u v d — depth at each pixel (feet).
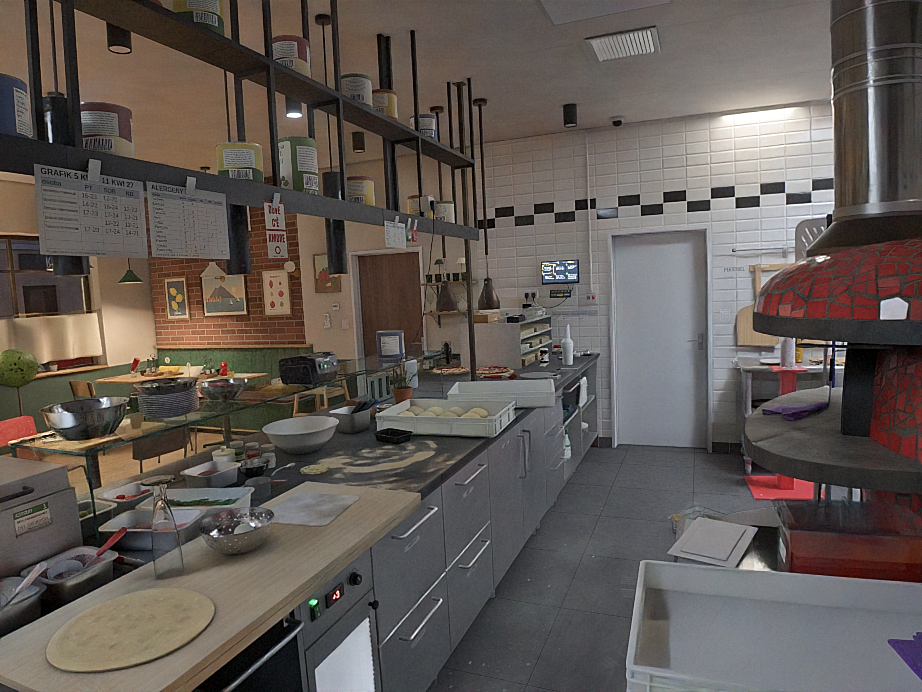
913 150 5.533
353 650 5.374
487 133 17.448
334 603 5.042
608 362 17.989
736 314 16.456
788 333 5.628
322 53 10.904
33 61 4.644
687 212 16.638
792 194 15.565
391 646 6.017
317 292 21.665
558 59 11.803
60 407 5.560
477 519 8.383
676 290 17.331
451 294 15.077
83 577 4.308
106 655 3.427
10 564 4.295
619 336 18.120
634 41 10.961
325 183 9.584
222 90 12.510
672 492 14.081
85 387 19.795
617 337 18.147
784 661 3.304
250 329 23.162
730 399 16.772
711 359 16.805
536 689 7.382
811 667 3.229
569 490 14.627
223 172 6.422
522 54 11.466
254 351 23.178
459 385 11.877
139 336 24.470
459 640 7.728
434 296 19.954
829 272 5.381
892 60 5.474
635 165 17.025
